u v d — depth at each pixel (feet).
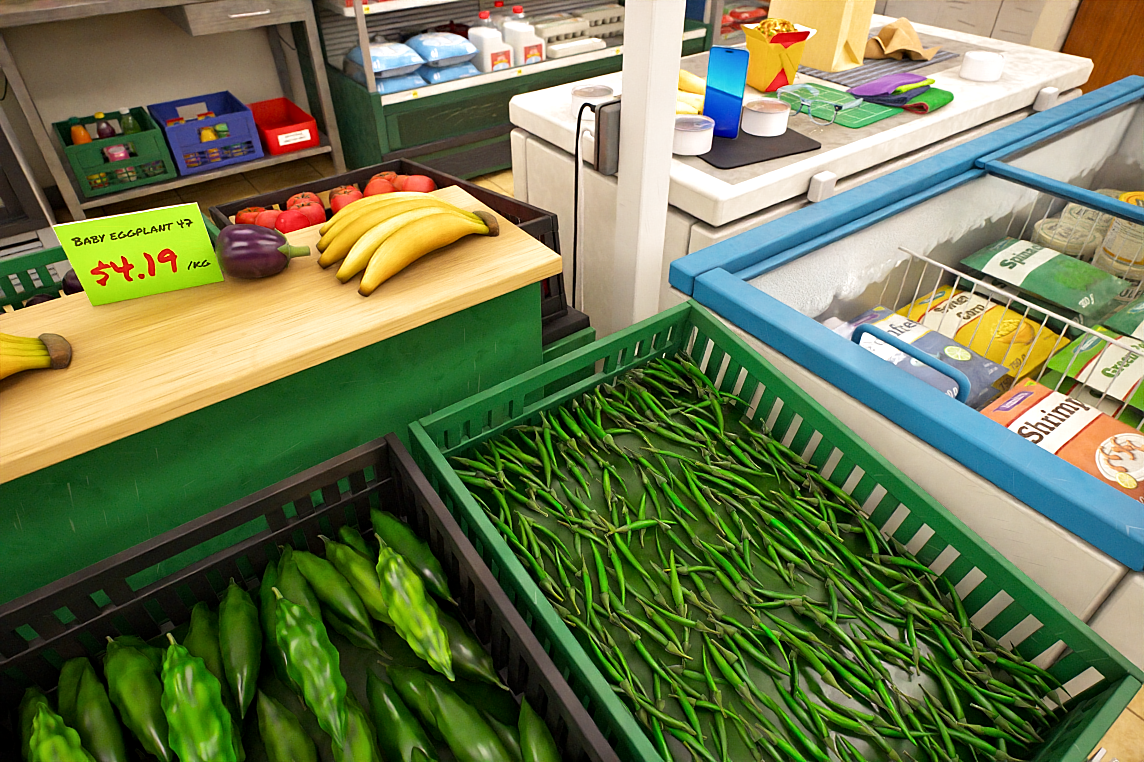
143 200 10.519
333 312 2.218
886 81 4.894
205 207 10.316
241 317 2.200
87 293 2.225
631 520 2.410
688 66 5.629
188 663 1.824
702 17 12.377
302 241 2.583
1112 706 1.861
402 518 2.561
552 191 5.062
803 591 2.279
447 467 2.212
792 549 2.369
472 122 10.327
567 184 4.874
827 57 5.380
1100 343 3.918
